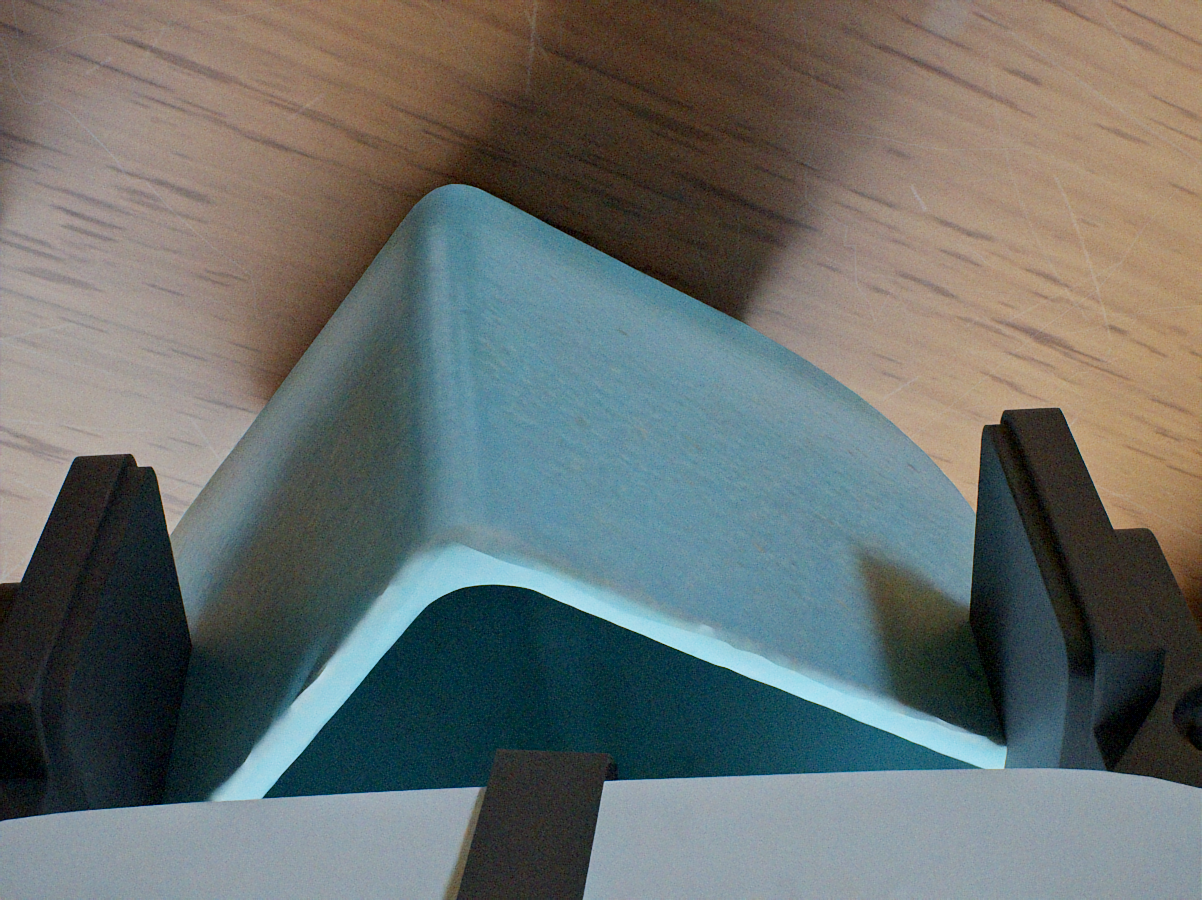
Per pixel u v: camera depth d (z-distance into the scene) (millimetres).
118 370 246
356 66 221
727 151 235
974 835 113
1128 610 150
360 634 154
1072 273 255
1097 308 259
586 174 235
